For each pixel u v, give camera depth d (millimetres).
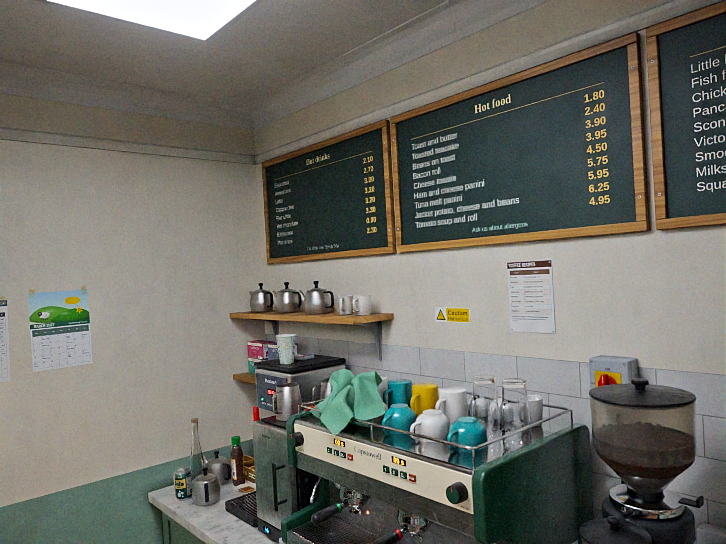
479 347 1786
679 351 1341
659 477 1107
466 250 1808
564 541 1366
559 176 1541
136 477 2331
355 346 2248
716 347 1282
